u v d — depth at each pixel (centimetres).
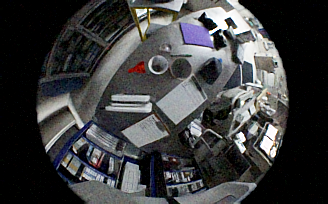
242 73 131.2
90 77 100.5
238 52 31.3
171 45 33.3
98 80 106.2
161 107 44.2
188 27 28.4
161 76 38.6
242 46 32.4
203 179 110.0
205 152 221.7
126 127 46.1
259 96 67.2
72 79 66.6
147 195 5.1
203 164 233.6
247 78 139.1
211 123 113.0
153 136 50.5
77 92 102.4
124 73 35.6
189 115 48.5
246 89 153.8
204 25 28.0
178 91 42.1
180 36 31.5
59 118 64.4
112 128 45.7
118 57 99.7
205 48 34.7
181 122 49.5
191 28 28.7
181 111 46.5
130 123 45.7
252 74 136.7
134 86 38.6
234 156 179.4
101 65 98.2
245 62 119.4
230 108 107.6
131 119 44.8
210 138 176.5
